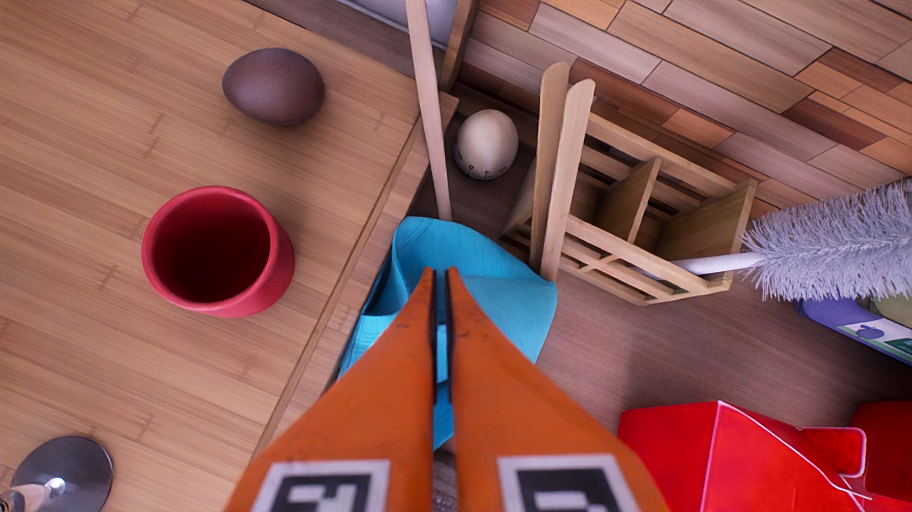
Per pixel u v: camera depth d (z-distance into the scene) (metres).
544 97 0.250
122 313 0.333
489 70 0.433
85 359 0.323
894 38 0.279
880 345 0.432
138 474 0.311
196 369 0.331
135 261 0.343
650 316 0.448
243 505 0.063
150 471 0.312
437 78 0.476
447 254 0.385
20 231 0.336
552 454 0.070
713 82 0.354
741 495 0.283
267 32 0.403
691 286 0.352
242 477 0.069
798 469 0.286
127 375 0.324
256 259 0.349
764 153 0.396
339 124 0.393
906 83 0.300
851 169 0.376
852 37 0.288
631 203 0.375
